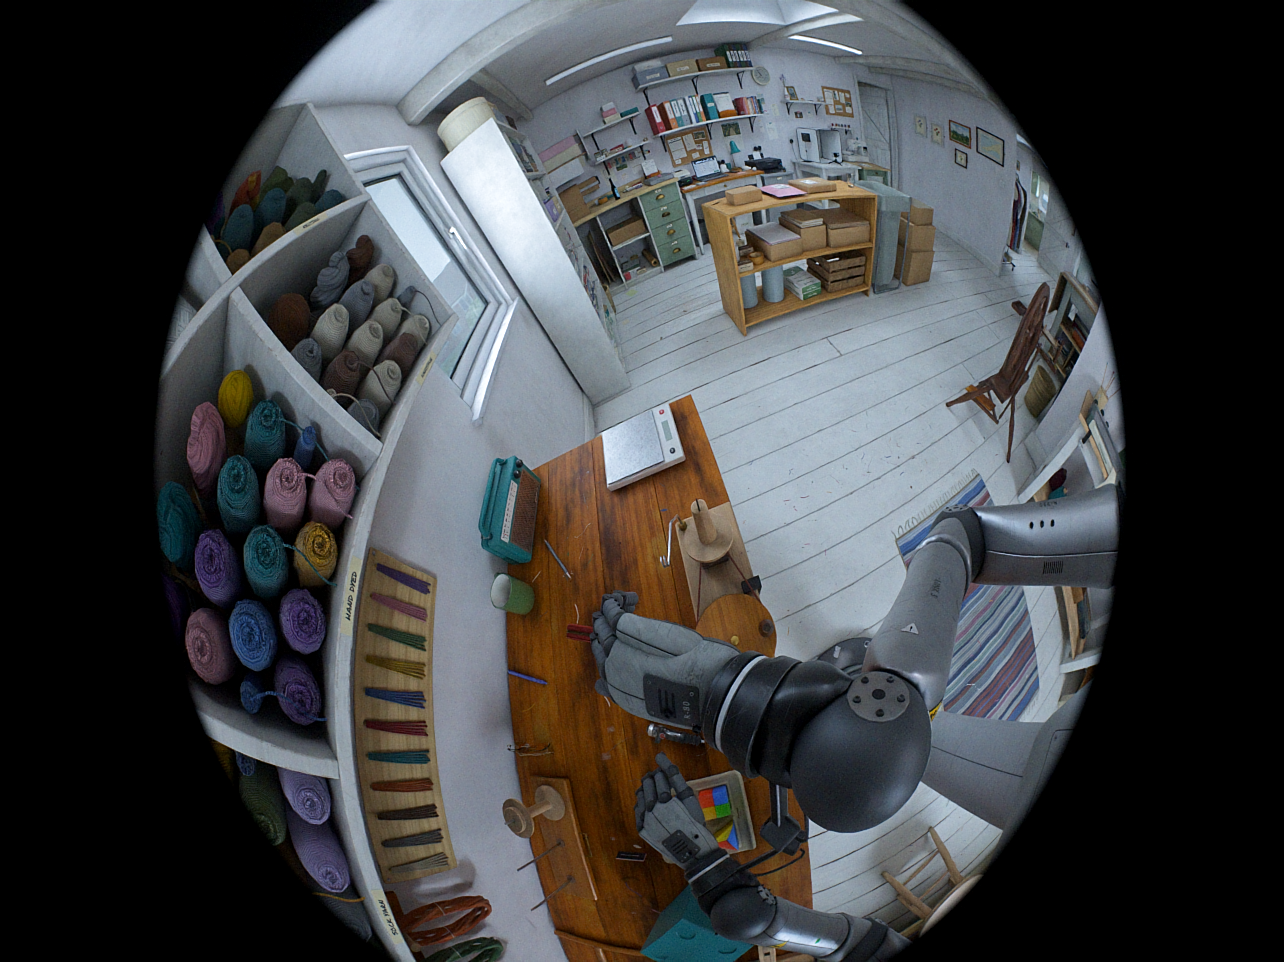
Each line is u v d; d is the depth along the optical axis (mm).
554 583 662
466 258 966
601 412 2017
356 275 244
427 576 480
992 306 894
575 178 2207
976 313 1000
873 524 1005
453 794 287
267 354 86
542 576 684
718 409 1638
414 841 139
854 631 859
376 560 366
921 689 62
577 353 1731
